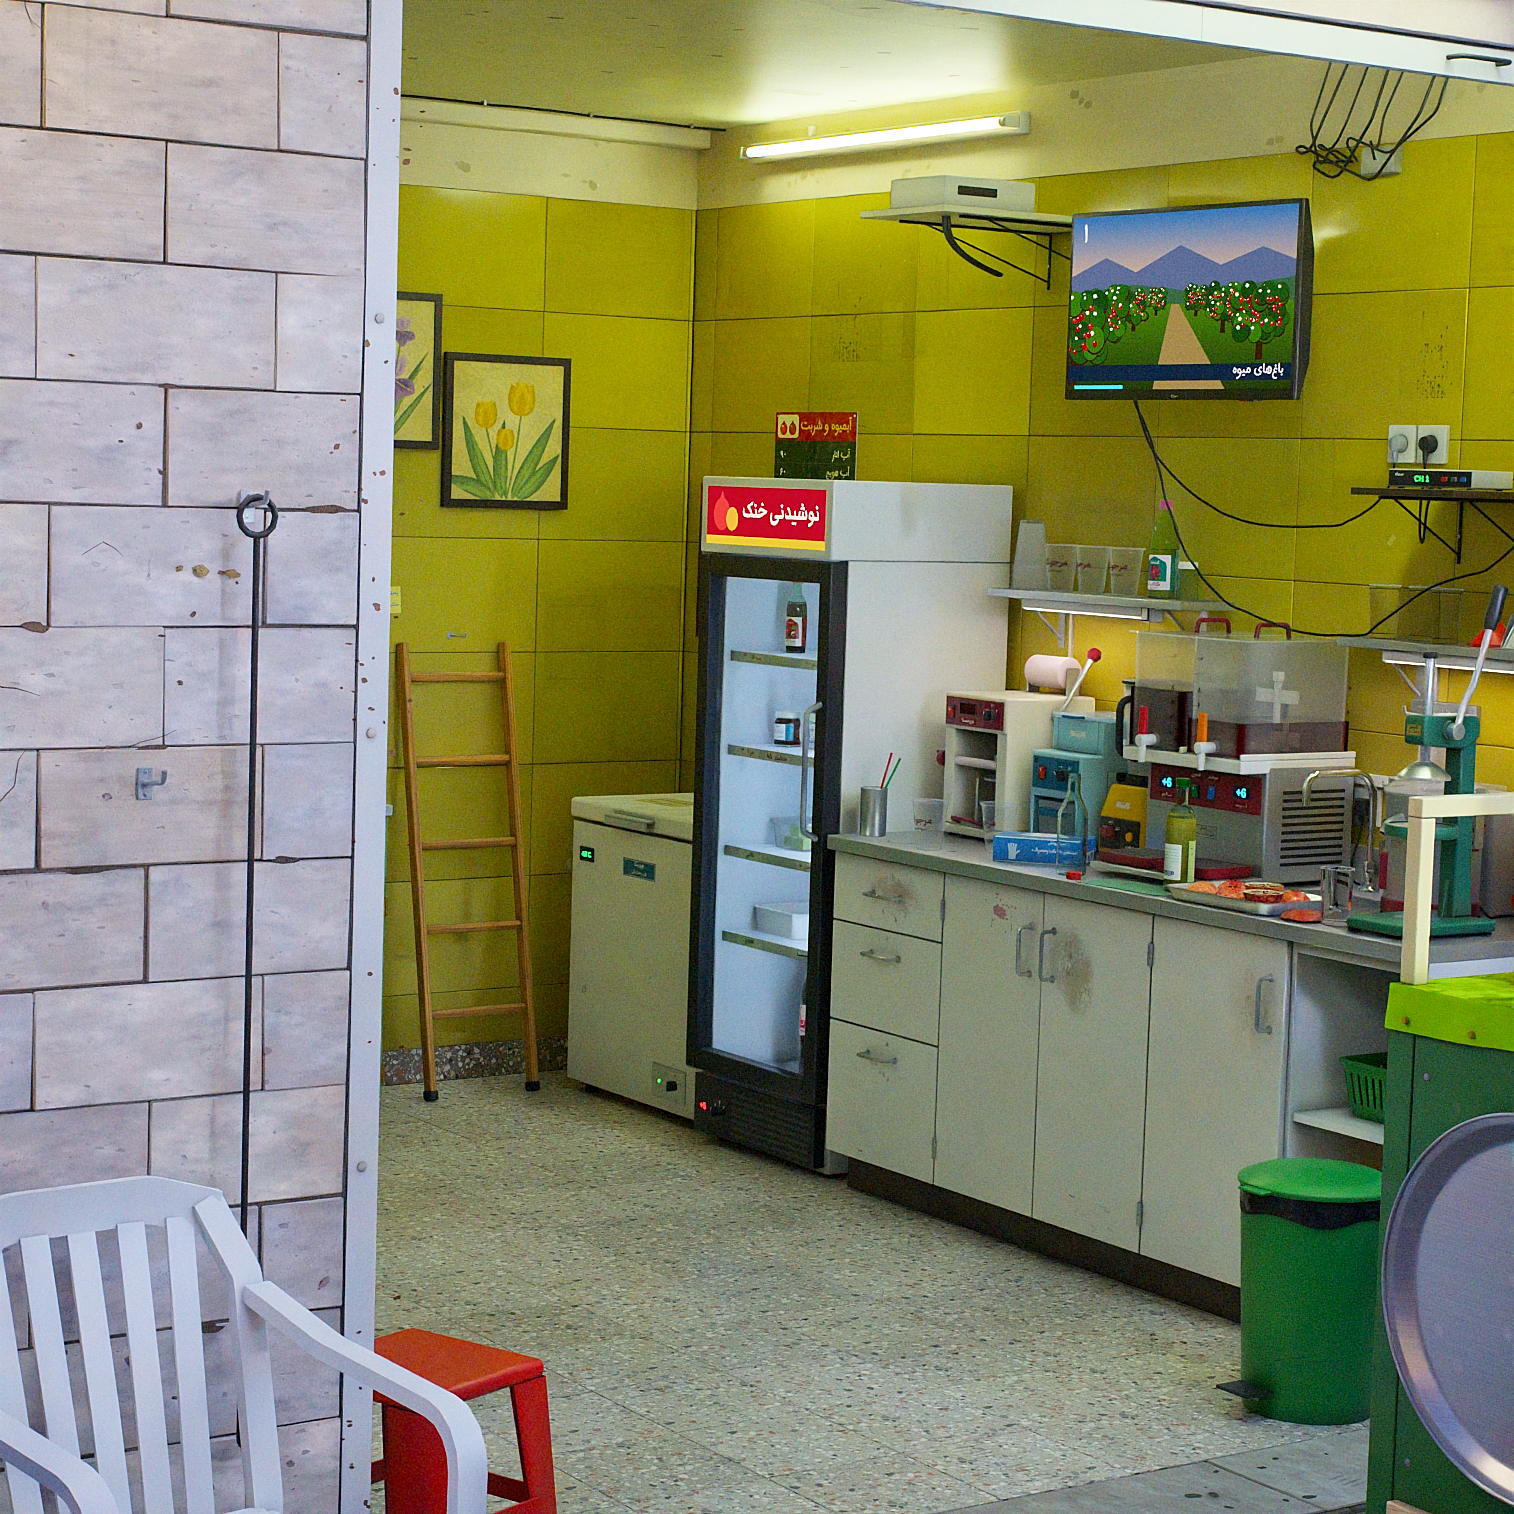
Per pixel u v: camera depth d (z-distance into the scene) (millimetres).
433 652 9038
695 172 9384
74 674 4110
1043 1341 6583
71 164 4046
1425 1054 3472
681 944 8575
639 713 9445
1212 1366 6438
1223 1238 6704
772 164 9062
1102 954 7011
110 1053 4185
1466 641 6889
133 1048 4203
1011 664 8205
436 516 9001
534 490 9153
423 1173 7971
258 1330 4096
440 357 8937
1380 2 5284
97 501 4108
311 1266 4381
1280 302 6824
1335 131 7185
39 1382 3913
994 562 8123
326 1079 4371
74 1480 3483
